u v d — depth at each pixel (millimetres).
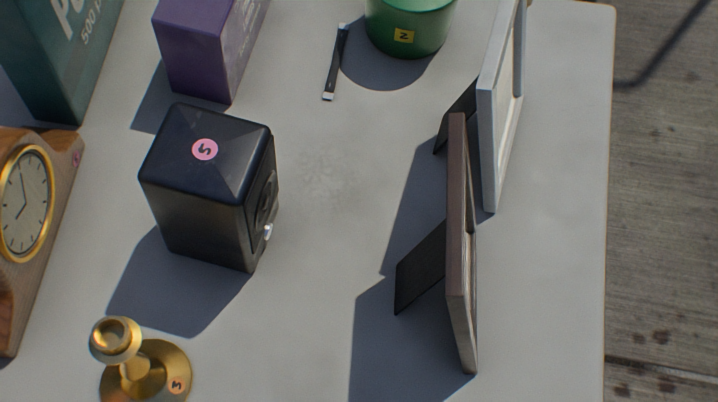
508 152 859
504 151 855
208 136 681
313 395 744
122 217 817
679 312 1604
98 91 886
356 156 867
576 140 892
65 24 791
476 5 975
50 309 769
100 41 885
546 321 791
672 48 1911
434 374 760
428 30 883
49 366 744
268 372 752
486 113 691
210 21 788
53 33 768
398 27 877
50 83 795
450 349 772
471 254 796
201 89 872
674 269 1647
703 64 1893
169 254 801
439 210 842
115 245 803
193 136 680
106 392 729
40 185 748
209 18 789
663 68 1883
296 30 942
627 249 1662
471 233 807
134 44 918
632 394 1522
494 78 667
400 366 761
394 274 805
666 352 1564
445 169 866
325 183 849
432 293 798
